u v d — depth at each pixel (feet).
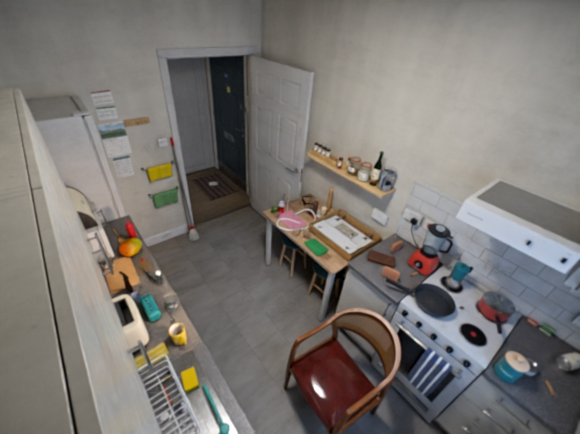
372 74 7.150
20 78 6.801
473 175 6.106
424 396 6.720
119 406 1.221
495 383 5.090
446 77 5.887
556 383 5.109
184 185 10.965
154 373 4.740
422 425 7.049
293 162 10.277
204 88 14.269
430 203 7.067
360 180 7.963
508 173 5.600
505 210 4.755
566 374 5.250
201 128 15.200
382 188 7.564
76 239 2.471
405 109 6.788
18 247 1.357
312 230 8.760
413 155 7.016
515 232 4.517
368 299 7.183
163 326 5.505
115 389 1.296
